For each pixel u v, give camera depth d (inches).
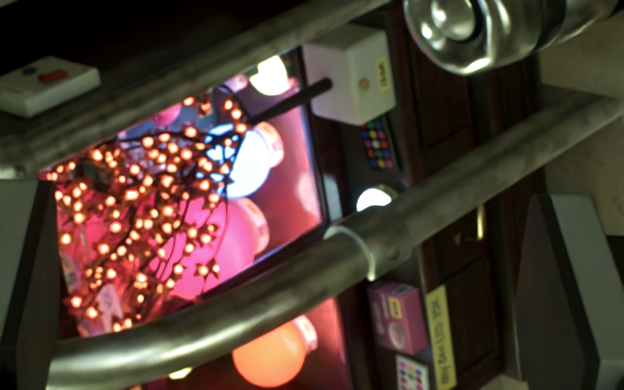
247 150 77.19
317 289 35.34
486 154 39.21
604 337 6.72
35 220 7.30
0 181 7.59
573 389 6.79
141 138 64.67
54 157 48.32
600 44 28.58
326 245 36.04
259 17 74.04
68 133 48.60
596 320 6.83
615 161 82.42
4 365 6.52
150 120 77.16
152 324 34.07
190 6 76.93
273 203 82.02
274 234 83.11
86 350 33.79
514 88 79.52
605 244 7.35
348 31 72.94
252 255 82.17
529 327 7.82
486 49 22.28
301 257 35.68
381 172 77.14
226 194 69.21
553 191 86.45
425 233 37.58
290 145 78.97
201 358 34.17
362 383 82.08
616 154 82.17
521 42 22.33
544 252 7.49
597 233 7.43
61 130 48.54
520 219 82.29
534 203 7.78
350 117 72.80
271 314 34.65
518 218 82.15
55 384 33.82
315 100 74.04
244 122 68.67
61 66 69.46
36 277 7.11
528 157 39.77
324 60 72.39
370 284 81.48
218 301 34.47
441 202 37.84
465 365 83.03
